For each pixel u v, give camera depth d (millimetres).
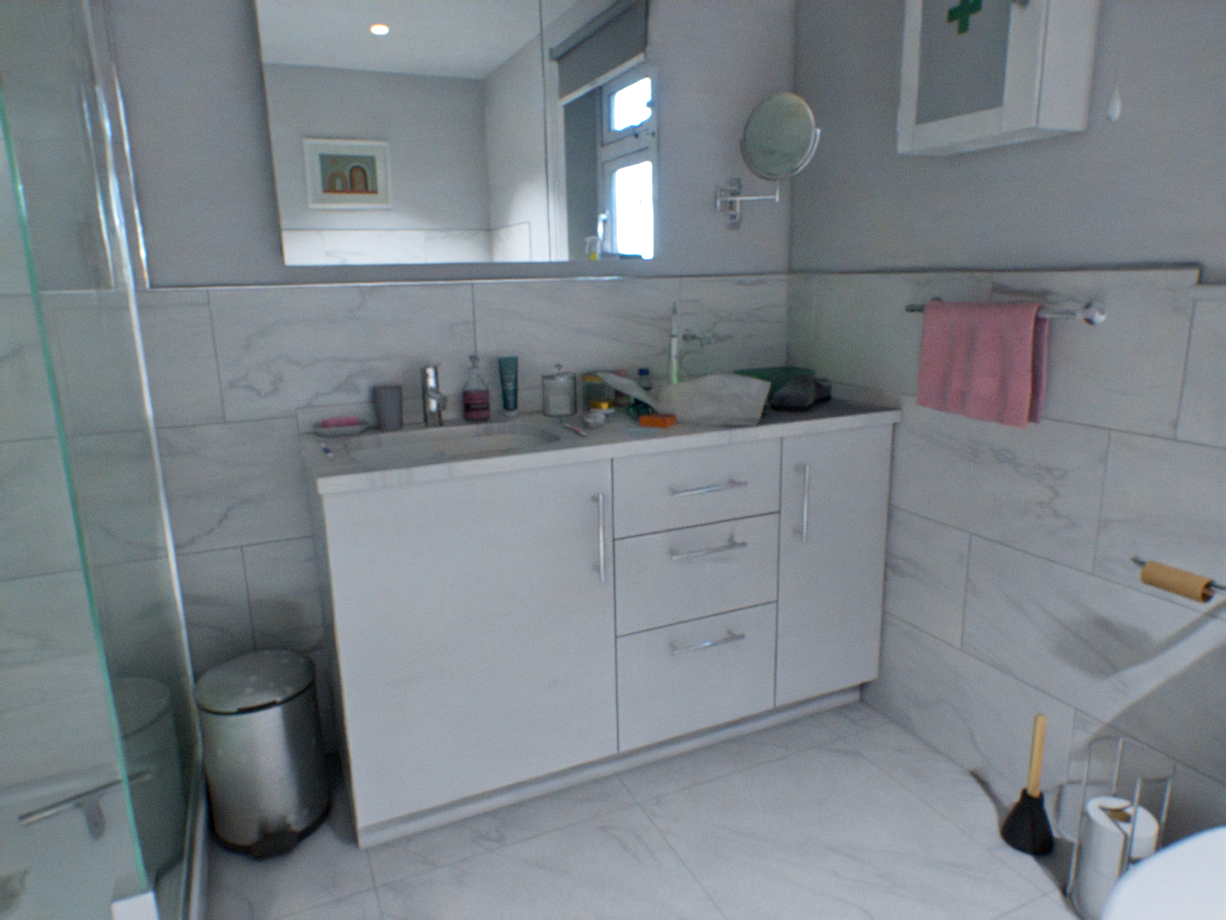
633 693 1873
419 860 1696
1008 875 1617
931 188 1873
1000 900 1554
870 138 2031
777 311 2396
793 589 2014
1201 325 1369
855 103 2065
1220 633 1397
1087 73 1492
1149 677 1521
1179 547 1444
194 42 1670
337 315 1883
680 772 1974
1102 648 1602
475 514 1621
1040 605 1721
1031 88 1454
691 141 2182
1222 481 1367
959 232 1815
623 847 1721
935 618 2002
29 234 908
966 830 1748
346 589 1542
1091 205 1530
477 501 1617
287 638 1984
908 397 2000
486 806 1843
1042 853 1663
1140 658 1533
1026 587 1748
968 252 1799
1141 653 1530
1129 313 1478
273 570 1938
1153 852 1447
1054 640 1699
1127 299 1478
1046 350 1640
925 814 1802
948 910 1533
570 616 1761
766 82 2241
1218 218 1336
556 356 2132
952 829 1753
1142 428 1480
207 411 1809
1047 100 1463
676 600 1871
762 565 1957
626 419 1976
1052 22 1431
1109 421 1536
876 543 2102
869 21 1990
